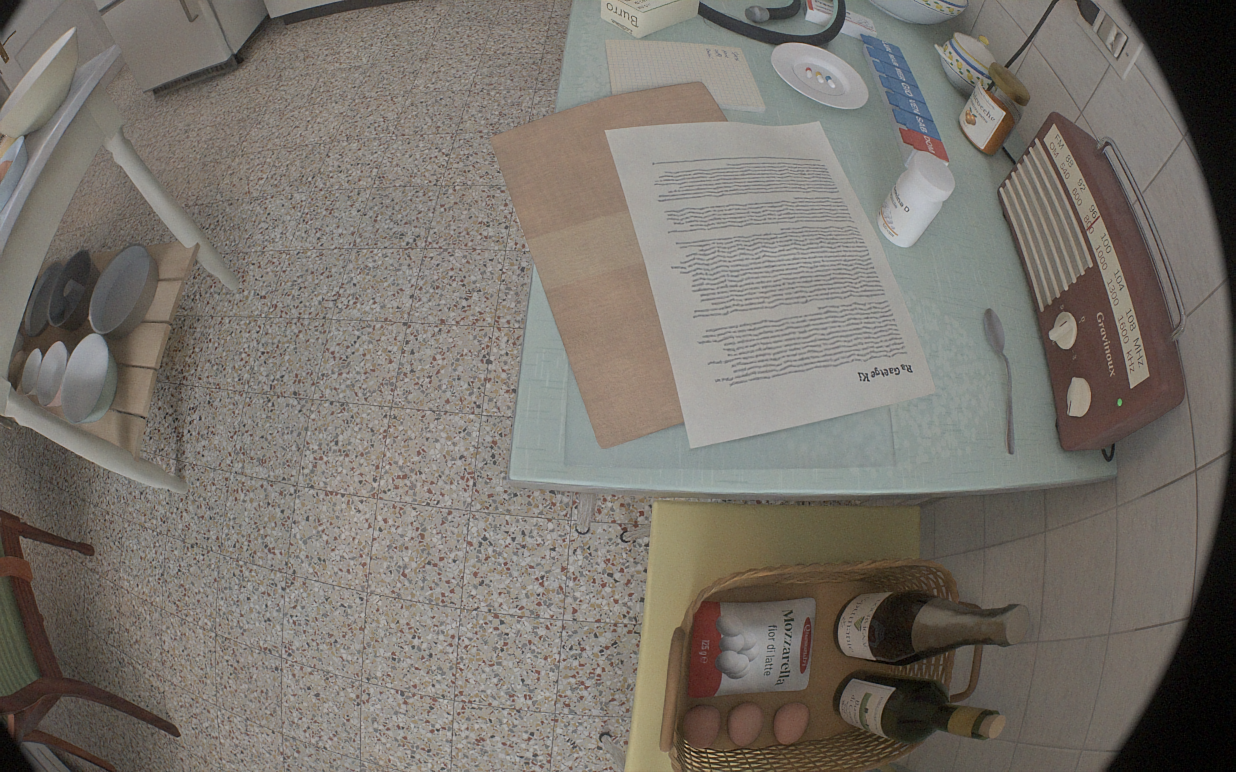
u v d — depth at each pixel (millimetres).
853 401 367
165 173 1506
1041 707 346
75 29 420
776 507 637
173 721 868
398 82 1568
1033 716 353
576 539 1074
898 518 622
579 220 420
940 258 417
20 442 1131
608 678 971
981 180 459
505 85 1536
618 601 1028
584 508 783
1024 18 395
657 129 454
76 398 880
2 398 470
